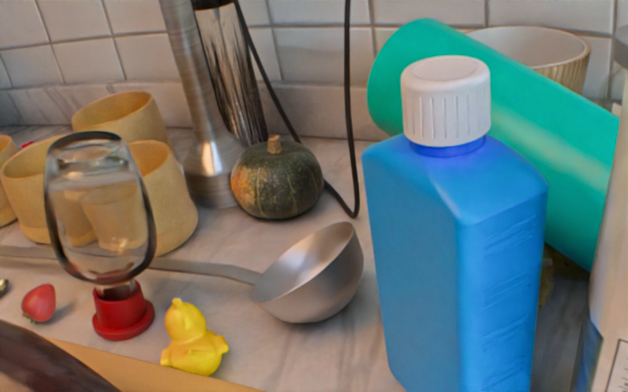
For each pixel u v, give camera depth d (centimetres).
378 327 40.6
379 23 52.5
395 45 35.9
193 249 49.8
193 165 52.2
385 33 52.9
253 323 42.4
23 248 49.0
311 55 57.0
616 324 22.6
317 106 59.1
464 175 23.6
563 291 41.0
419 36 35.5
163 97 65.3
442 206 23.5
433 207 24.1
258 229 50.8
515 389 31.0
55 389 27.9
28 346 29.3
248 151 49.5
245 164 48.5
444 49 34.7
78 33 64.6
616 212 20.3
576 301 40.2
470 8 48.7
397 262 29.1
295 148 49.8
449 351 28.5
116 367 38.3
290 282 43.4
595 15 45.3
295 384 37.8
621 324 22.5
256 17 56.3
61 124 73.8
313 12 54.0
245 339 41.3
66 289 47.9
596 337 24.1
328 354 39.4
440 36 35.3
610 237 21.0
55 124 74.2
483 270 24.7
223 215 53.0
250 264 47.4
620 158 19.3
